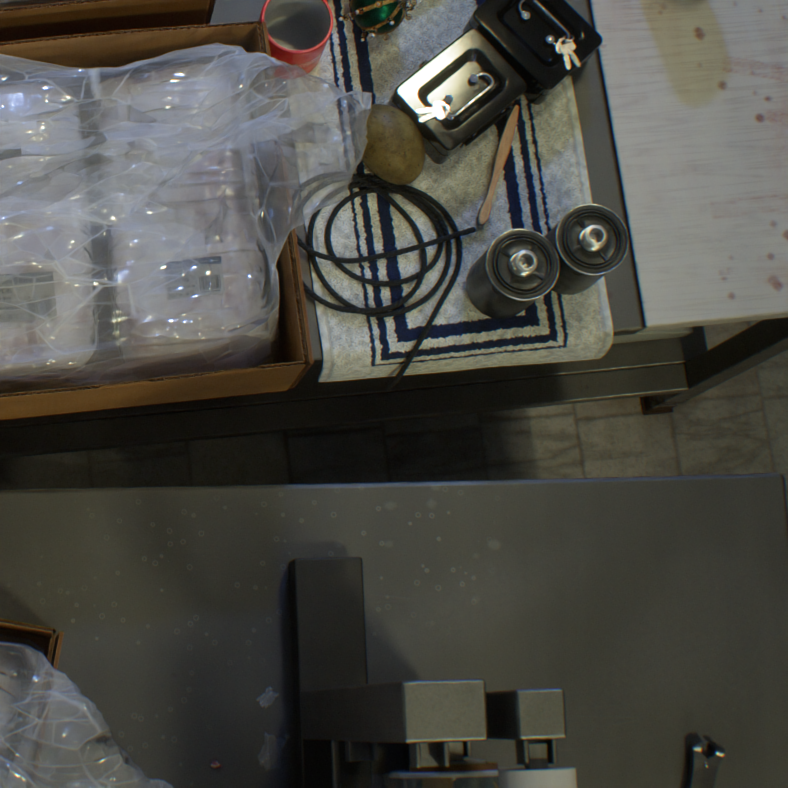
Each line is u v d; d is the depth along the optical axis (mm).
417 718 1593
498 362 2257
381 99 2281
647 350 2863
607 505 2175
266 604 2141
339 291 2224
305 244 2225
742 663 2135
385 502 2171
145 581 2144
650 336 2817
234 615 2137
